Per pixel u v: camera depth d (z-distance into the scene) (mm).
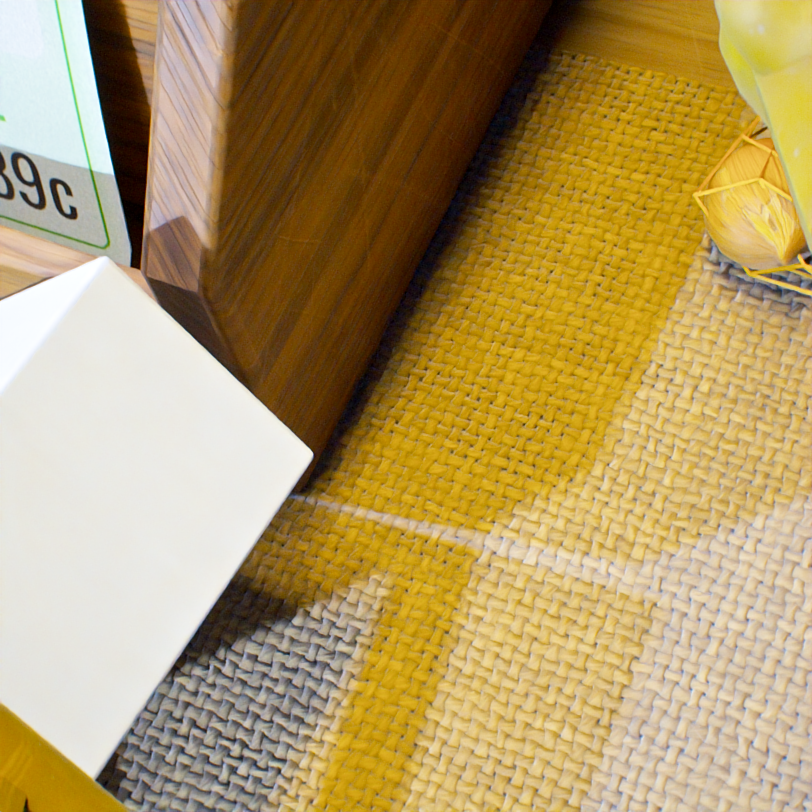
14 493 218
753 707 265
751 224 284
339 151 265
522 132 323
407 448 295
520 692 271
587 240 310
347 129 266
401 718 272
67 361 223
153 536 227
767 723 263
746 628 271
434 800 265
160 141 235
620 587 277
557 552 282
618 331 300
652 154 316
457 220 316
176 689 280
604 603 276
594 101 324
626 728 266
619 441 290
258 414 238
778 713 264
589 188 315
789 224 282
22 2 268
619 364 297
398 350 305
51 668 218
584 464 288
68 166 287
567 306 304
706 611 273
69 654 219
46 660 217
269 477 238
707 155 314
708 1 332
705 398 291
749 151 286
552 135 322
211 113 230
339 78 258
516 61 326
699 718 265
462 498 289
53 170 289
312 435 289
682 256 305
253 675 279
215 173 234
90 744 219
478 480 290
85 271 229
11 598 216
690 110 320
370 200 282
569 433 292
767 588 273
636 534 281
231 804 270
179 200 237
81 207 293
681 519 281
